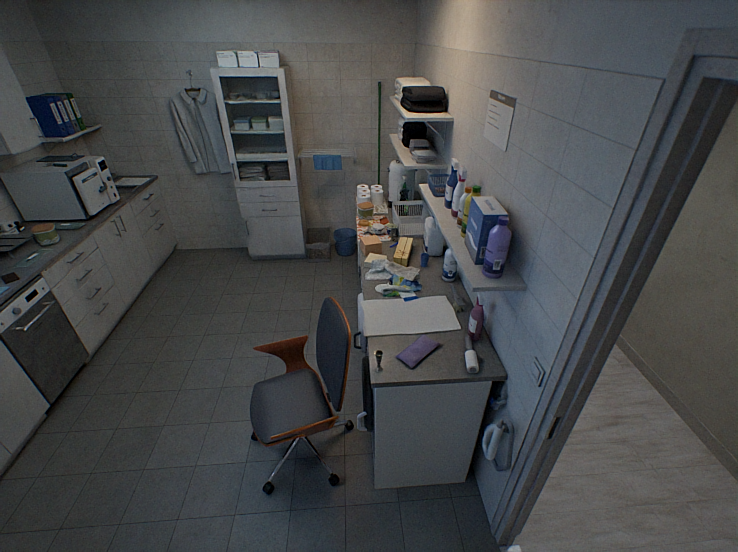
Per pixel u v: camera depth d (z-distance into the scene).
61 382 2.569
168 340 3.156
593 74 1.033
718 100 0.745
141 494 2.106
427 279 2.329
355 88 3.661
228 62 3.202
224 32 3.334
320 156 3.656
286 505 2.063
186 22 3.272
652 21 0.841
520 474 1.603
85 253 2.863
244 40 3.379
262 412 2.024
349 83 3.633
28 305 2.325
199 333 3.232
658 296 2.715
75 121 3.297
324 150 3.967
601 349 1.130
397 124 3.880
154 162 3.897
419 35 3.318
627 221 0.940
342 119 3.810
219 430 2.447
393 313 2.037
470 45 2.026
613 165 0.970
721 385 2.275
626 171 0.926
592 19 1.041
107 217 3.111
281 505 2.063
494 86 1.708
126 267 3.383
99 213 3.130
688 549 1.901
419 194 3.557
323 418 2.003
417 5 3.337
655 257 1.010
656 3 0.829
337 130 3.865
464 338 1.881
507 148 1.597
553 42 1.235
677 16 0.779
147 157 3.864
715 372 2.310
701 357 2.398
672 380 2.623
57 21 3.198
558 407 1.297
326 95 3.675
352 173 4.129
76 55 3.335
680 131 0.786
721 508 2.067
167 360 2.964
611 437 2.427
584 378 1.209
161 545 1.898
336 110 3.758
